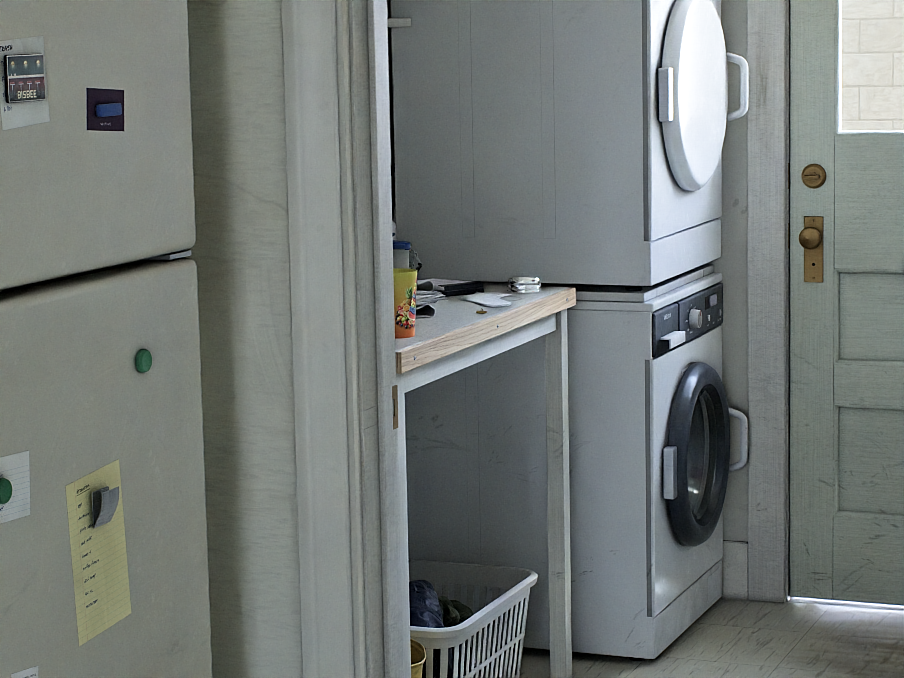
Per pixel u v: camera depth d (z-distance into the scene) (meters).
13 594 2.579
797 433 5.640
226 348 3.226
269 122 3.149
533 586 5.258
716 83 5.325
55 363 2.646
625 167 5.027
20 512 2.587
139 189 2.814
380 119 3.152
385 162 3.174
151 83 2.833
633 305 5.066
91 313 2.717
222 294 3.216
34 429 2.609
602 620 5.204
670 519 5.270
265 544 3.248
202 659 3.014
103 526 2.761
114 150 2.754
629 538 5.149
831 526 5.640
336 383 3.153
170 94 2.879
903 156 5.441
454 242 5.210
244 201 3.182
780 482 5.652
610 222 5.059
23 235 2.573
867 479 5.605
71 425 2.684
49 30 2.609
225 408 3.242
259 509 3.244
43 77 2.591
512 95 5.105
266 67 3.139
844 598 5.654
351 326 3.132
